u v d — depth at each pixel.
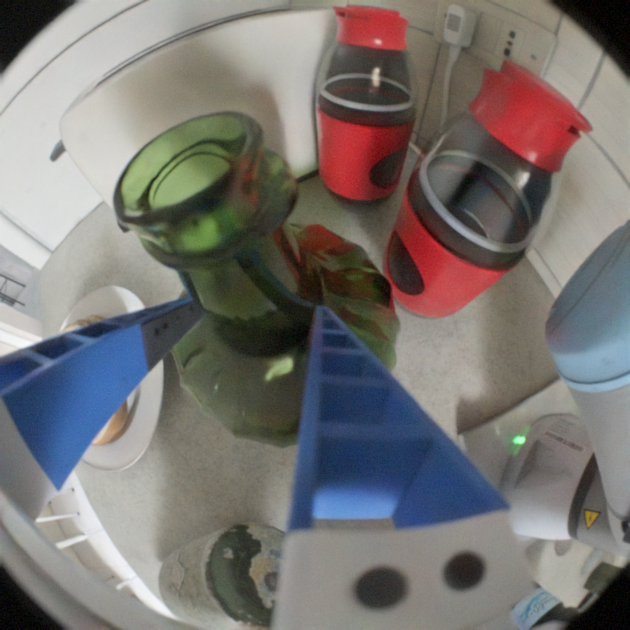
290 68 0.133
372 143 0.155
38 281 1.399
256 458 0.192
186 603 0.072
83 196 0.277
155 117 0.118
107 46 0.102
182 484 0.186
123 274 0.250
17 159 0.126
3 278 1.126
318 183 0.266
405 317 0.219
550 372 0.193
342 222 0.249
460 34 0.093
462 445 0.178
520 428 0.172
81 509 0.881
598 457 0.051
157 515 0.175
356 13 0.068
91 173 0.127
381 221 0.248
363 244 0.241
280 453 0.193
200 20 0.148
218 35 0.086
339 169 0.191
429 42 0.140
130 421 0.193
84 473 0.185
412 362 0.208
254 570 0.102
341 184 0.206
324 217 0.252
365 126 0.143
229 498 0.182
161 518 0.174
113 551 0.803
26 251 0.245
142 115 0.111
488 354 0.205
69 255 0.272
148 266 0.250
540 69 0.071
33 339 0.905
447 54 0.139
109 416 0.052
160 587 0.088
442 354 0.208
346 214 0.252
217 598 0.070
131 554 0.156
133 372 0.065
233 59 0.108
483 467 0.167
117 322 0.064
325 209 0.255
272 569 0.110
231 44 0.096
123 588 0.691
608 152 0.069
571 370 0.058
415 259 0.138
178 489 0.184
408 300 0.177
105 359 0.052
